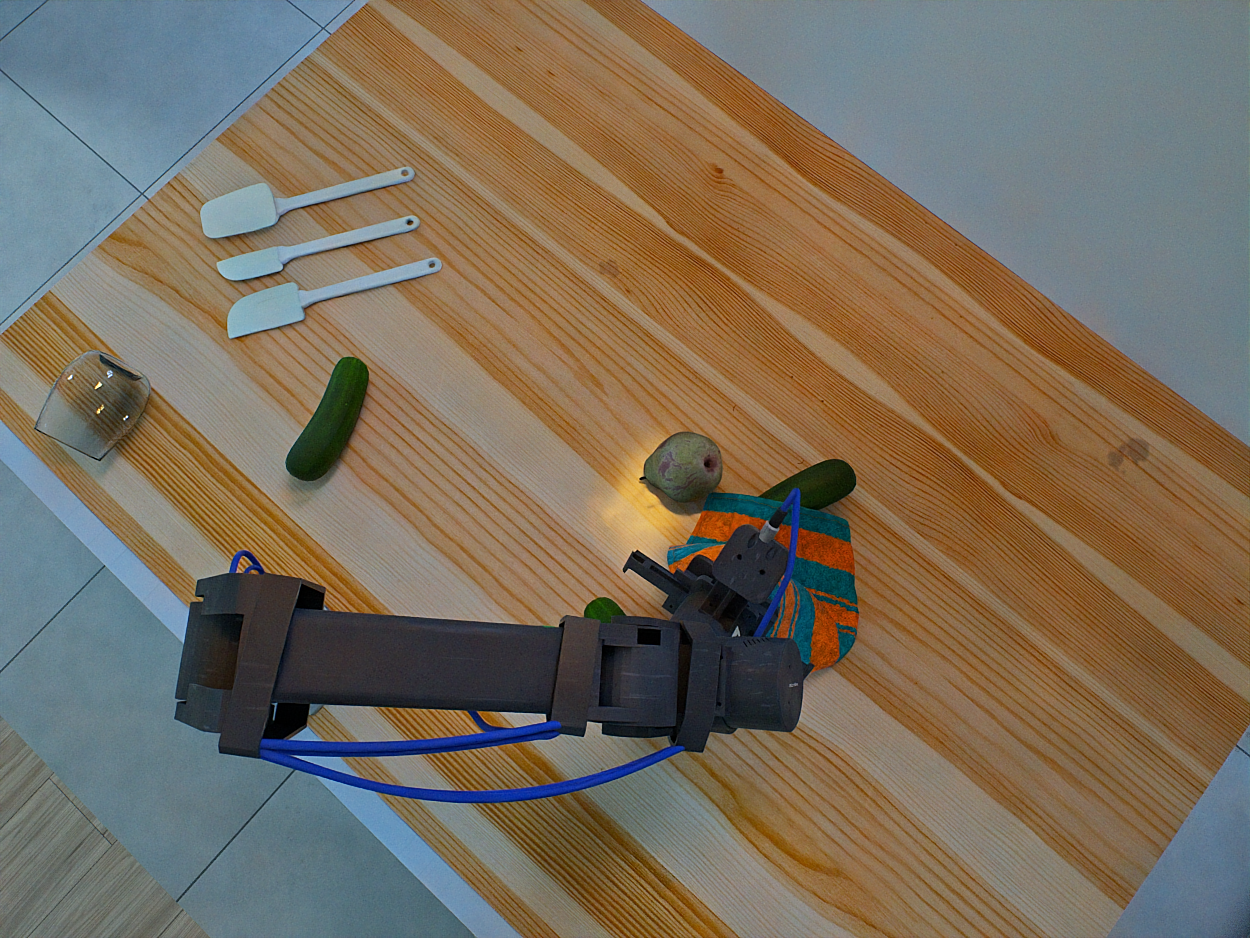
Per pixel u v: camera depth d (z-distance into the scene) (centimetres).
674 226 100.8
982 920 83.2
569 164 102.8
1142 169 76.4
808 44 93.6
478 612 90.5
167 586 91.3
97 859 164.0
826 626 85.7
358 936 160.7
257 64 205.5
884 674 88.8
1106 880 84.0
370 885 162.8
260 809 166.1
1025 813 85.5
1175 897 161.4
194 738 169.2
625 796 86.1
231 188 102.4
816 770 86.6
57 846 164.6
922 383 96.1
